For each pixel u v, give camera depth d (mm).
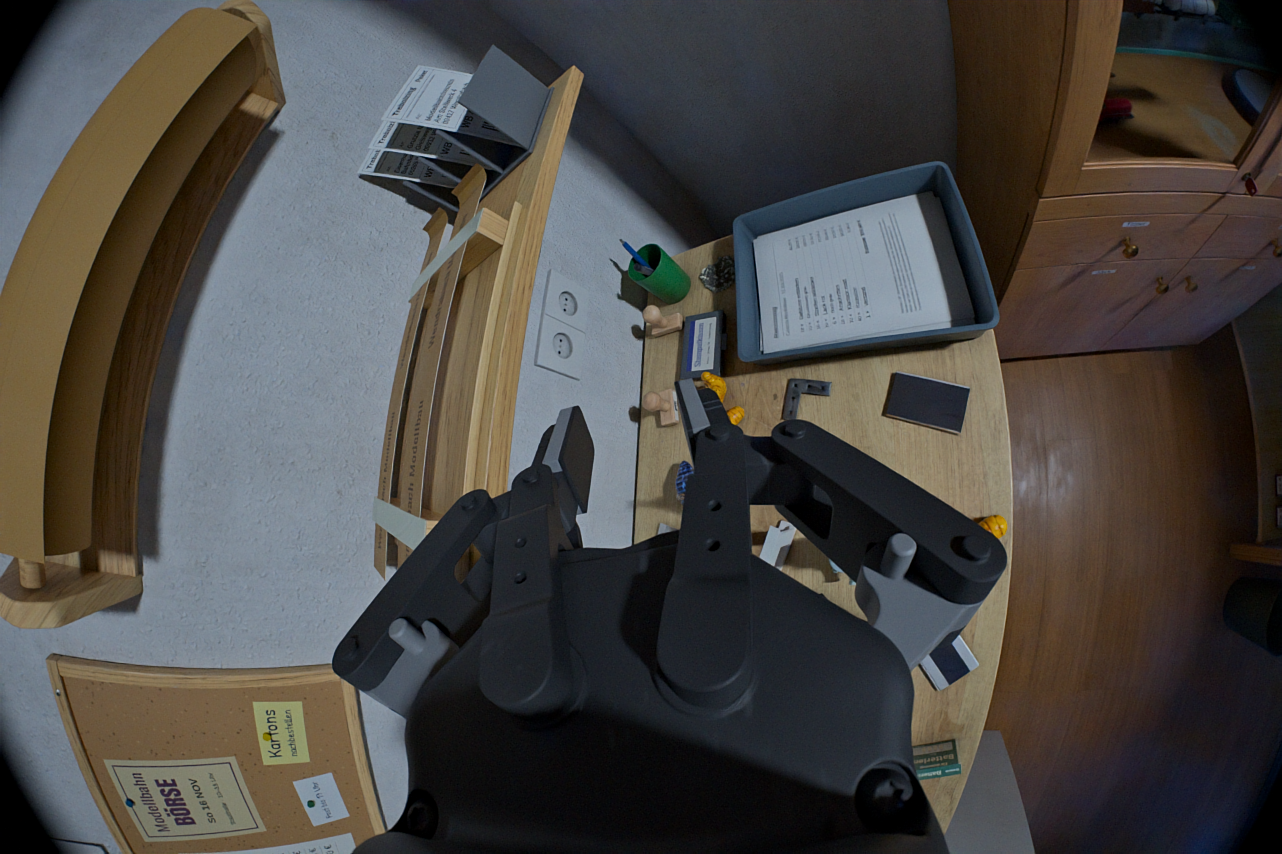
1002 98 279
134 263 90
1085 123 162
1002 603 280
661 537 70
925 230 385
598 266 608
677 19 433
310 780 181
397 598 66
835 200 451
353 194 286
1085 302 457
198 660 143
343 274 289
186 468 167
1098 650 503
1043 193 286
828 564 421
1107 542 569
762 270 539
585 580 64
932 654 313
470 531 84
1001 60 229
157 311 136
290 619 226
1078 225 301
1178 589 348
